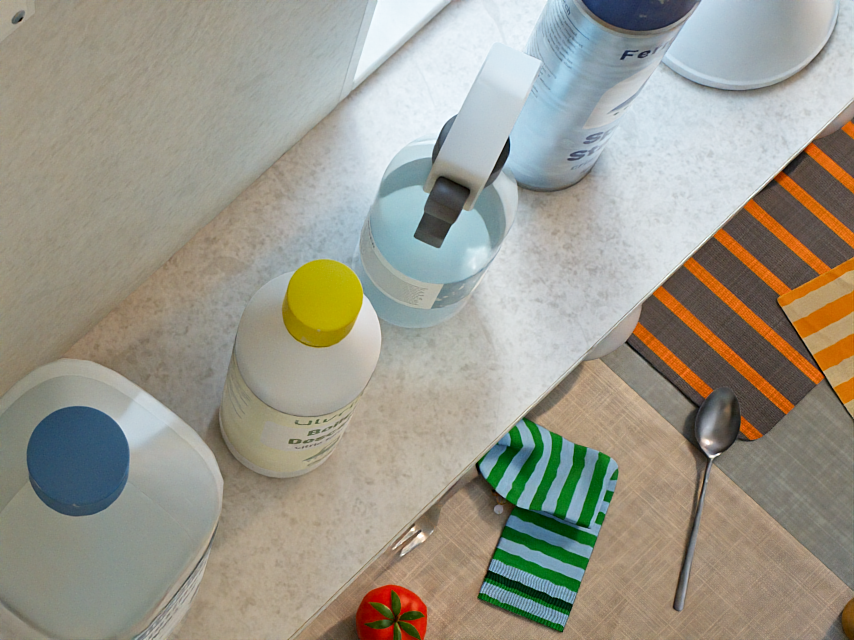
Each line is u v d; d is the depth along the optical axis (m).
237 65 0.868
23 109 0.707
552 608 1.503
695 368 1.558
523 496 1.518
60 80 0.713
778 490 1.535
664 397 1.553
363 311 0.866
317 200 1.055
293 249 1.047
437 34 1.081
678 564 1.517
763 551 1.520
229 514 1.008
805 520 1.529
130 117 0.809
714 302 1.572
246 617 0.994
